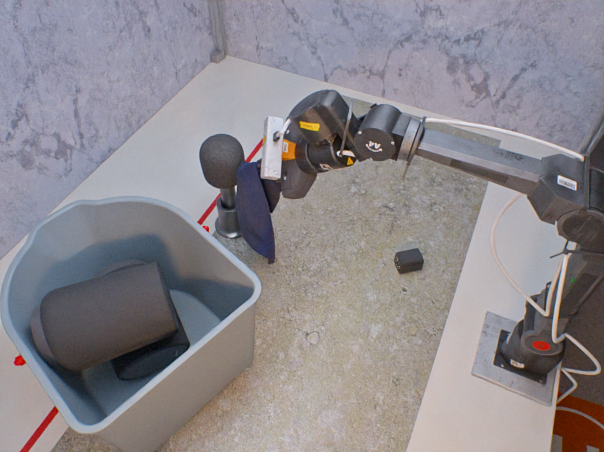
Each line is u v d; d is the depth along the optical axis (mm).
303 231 1084
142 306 672
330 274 1010
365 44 1313
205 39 1459
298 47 1415
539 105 1221
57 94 1022
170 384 646
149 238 858
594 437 1576
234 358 785
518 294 985
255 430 806
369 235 1078
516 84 1208
